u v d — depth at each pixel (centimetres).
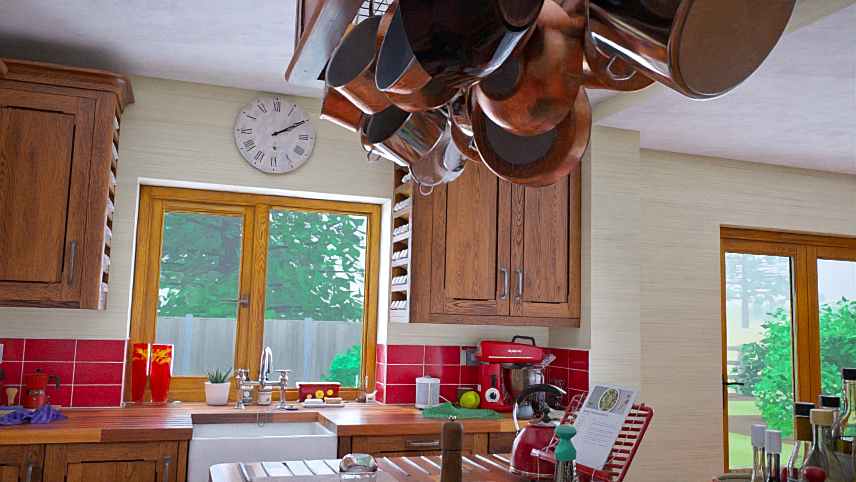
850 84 305.4
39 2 268.1
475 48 105.7
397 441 305.5
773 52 272.9
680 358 418.2
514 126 135.3
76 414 303.5
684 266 425.2
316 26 177.1
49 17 281.5
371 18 165.7
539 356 364.2
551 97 127.7
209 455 279.5
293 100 370.4
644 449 404.4
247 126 357.9
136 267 355.7
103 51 316.4
